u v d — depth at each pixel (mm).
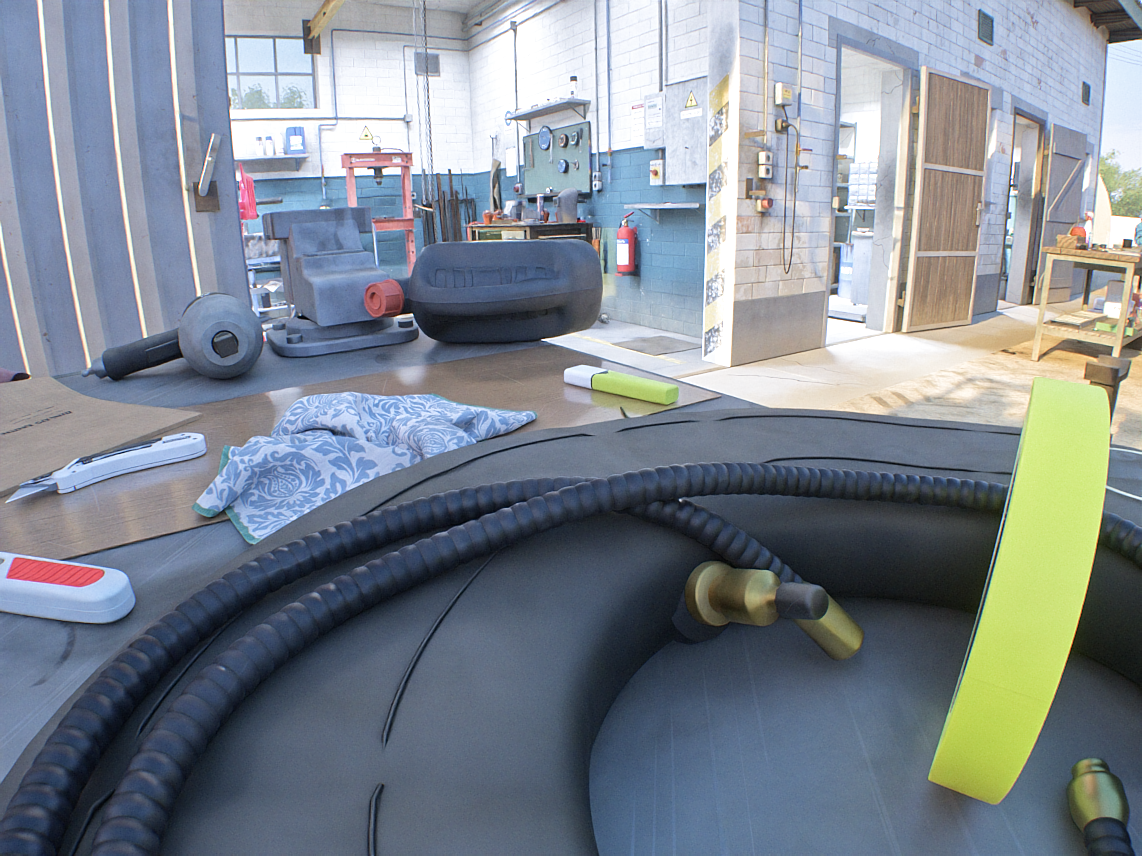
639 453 284
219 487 343
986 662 119
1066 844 140
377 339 819
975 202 4724
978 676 120
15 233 1602
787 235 3764
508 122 6275
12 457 433
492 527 190
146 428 497
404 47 6285
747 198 3478
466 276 749
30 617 247
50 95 1555
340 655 153
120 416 533
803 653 232
